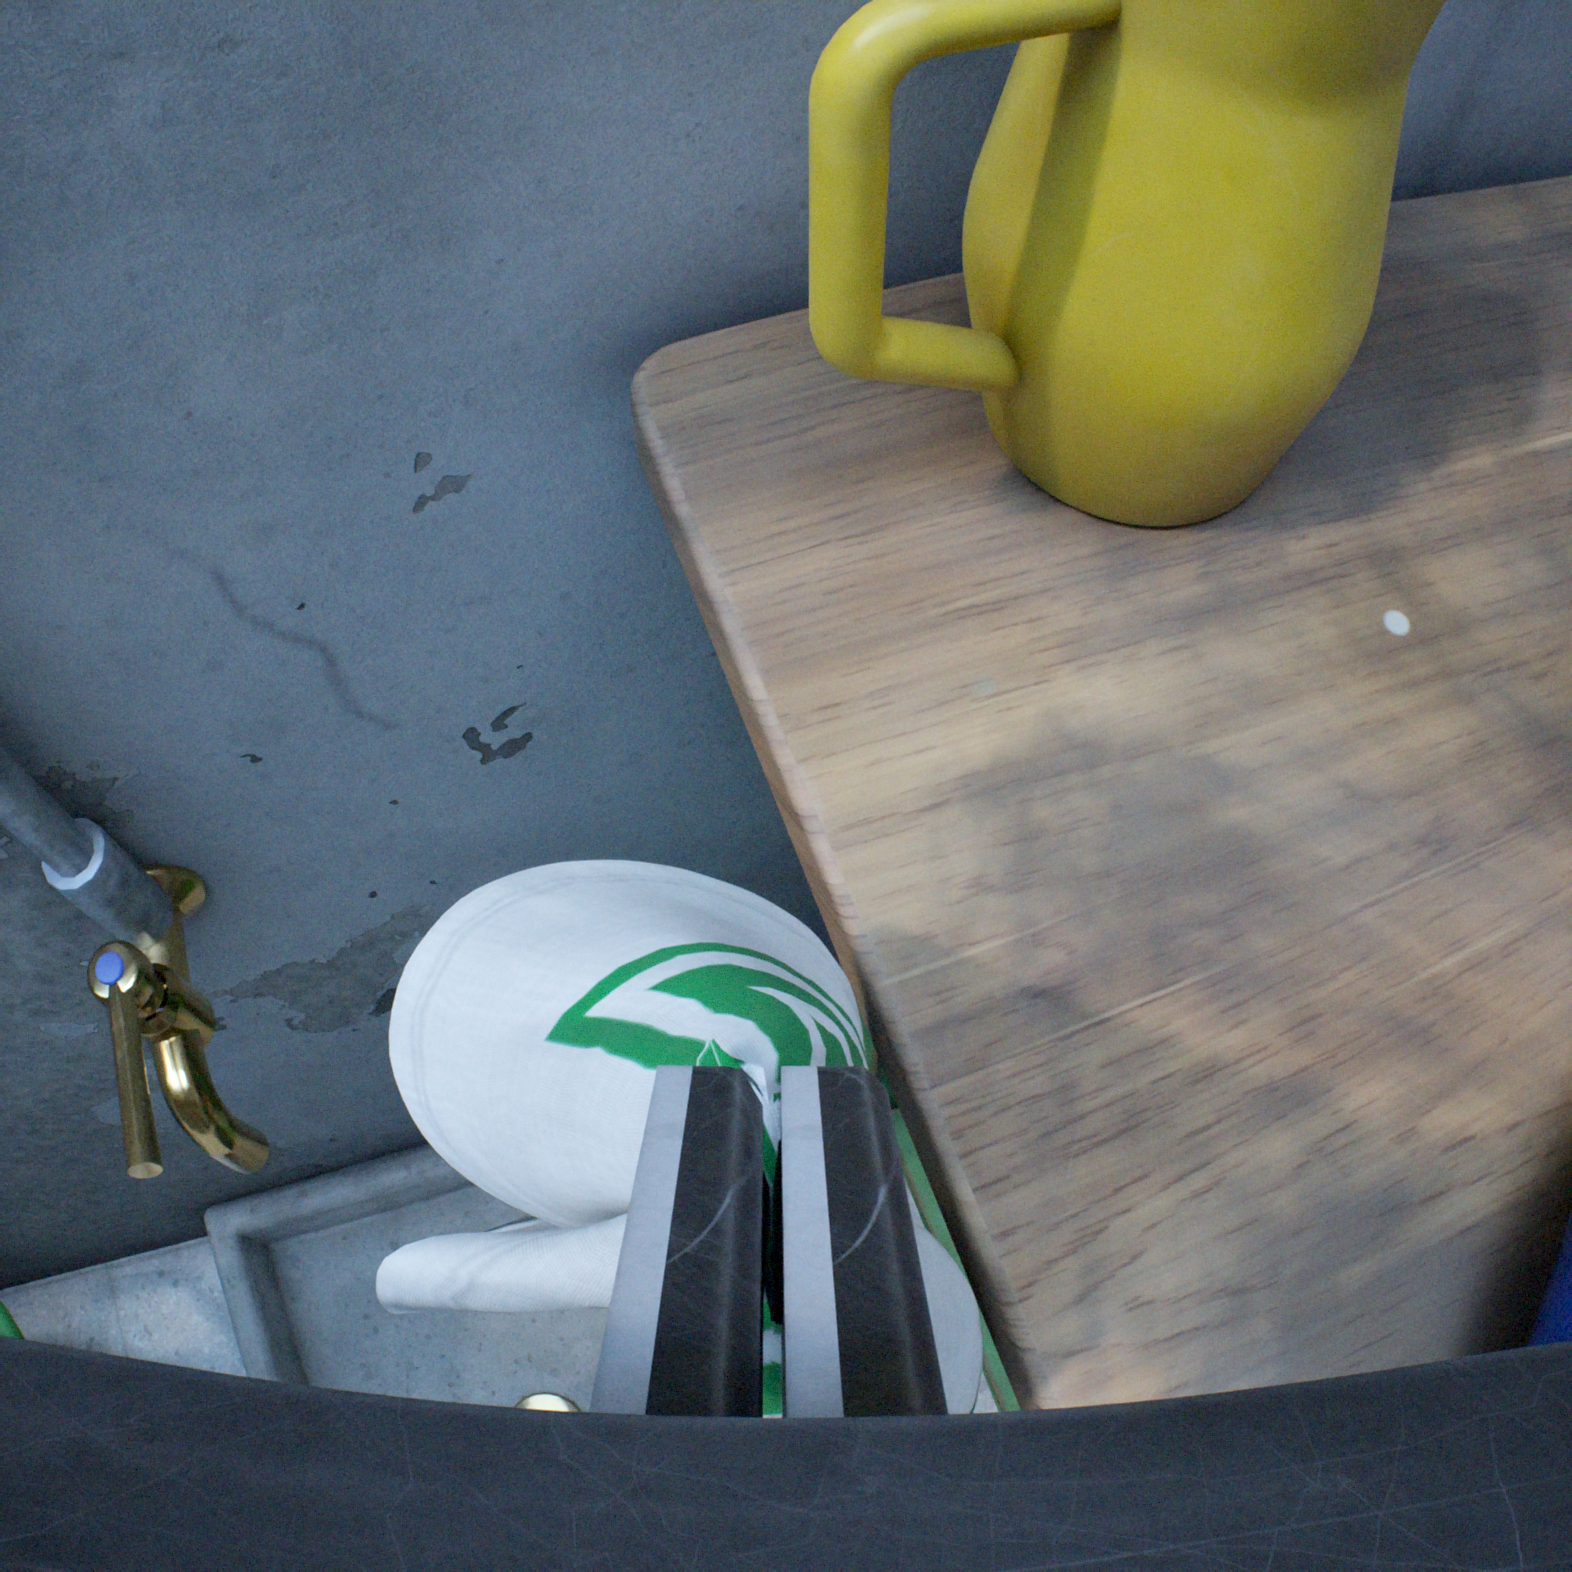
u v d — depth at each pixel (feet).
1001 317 0.976
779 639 1.090
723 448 1.178
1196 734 1.047
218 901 1.917
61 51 0.763
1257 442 0.989
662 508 1.227
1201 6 0.667
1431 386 1.217
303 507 1.289
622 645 1.728
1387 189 0.819
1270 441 0.996
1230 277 0.832
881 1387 0.225
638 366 1.296
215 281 0.999
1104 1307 0.860
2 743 1.397
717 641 1.154
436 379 1.210
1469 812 1.013
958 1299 0.662
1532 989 0.945
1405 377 1.222
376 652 1.549
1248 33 0.671
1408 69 0.729
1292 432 1.005
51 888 1.704
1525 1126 0.898
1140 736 1.047
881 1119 0.346
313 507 1.296
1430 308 1.270
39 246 0.886
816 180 0.757
